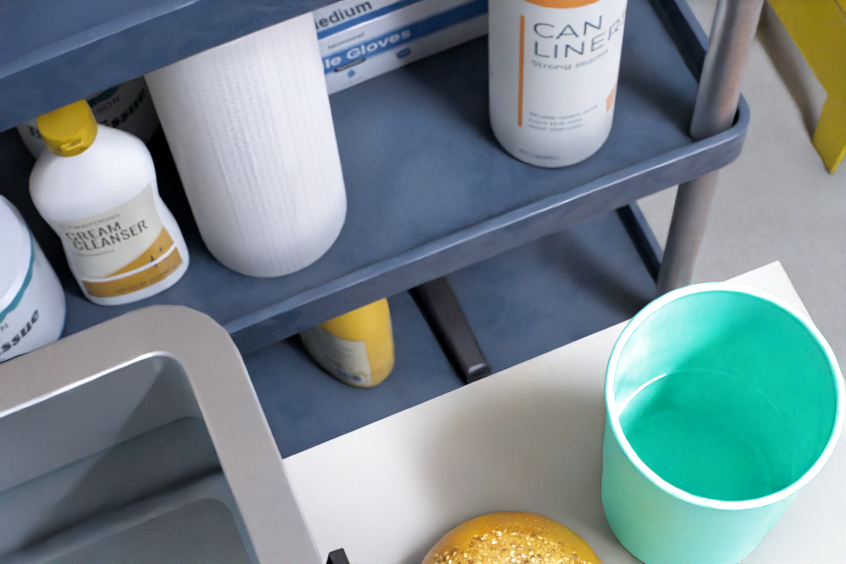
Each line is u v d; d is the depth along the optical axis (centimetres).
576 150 105.9
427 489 55.8
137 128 106.1
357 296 103.5
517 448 56.3
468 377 137.3
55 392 36.9
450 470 56.0
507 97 101.5
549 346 140.4
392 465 56.1
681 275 127.7
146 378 38.2
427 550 54.9
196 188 95.4
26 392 36.8
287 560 35.2
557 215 104.9
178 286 105.0
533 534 51.9
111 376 37.3
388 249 105.7
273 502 35.7
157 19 68.8
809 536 54.8
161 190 107.8
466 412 56.8
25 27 72.0
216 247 103.1
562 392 57.0
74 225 93.2
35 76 68.6
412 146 108.7
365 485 55.8
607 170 107.7
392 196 107.2
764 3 171.0
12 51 71.5
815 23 156.4
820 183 162.3
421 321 141.6
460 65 111.1
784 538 54.8
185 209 107.2
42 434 38.5
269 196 94.7
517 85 99.1
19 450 38.8
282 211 97.0
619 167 107.8
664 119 109.2
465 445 56.3
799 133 164.6
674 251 124.2
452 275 143.2
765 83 167.0
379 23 105.1
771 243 159.7
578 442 56.3
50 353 37.2
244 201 94.8
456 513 55.4
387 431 56.6
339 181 102.3
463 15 108.6
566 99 99.2
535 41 93.4
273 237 99.7
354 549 55.0
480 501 55.5
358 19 104.5
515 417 56.7
